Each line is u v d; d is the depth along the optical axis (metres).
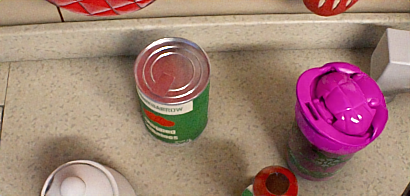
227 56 0.620
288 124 0.581
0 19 0.556
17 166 0.550
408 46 0.519
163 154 0.561
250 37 0.595
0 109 0.581
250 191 0.527
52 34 0.564
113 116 0.580
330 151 0.449
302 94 0.431
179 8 0.564
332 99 0.437
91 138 0.567
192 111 0.498
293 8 0.575
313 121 0.416
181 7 0.562
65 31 0.562
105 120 0.578
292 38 0.602
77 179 0.429
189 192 0.542
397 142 0.573
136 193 0.540
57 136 0.567
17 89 0.593
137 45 0.597
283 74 0.610
